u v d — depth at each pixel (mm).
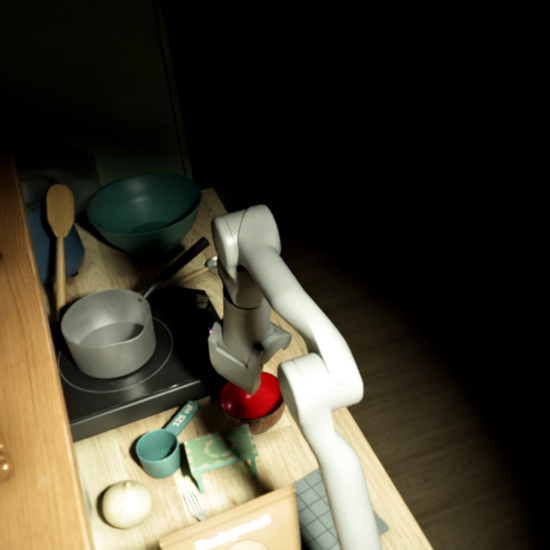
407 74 3512
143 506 1149
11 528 589
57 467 631
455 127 3756
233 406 1323
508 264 3038
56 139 1750
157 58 1724
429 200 3448
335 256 3182
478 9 5242
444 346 2709
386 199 3486
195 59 3130
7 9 1562
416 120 3671
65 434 659
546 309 2813
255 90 3298
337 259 3164
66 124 1738
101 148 1799
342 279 3058
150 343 1368
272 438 1288
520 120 3956
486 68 4487
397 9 3313
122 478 1250
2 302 813
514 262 3045
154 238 1642
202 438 1221
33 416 679
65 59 1657
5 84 1644
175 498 1210
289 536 965
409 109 3622
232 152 3429
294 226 3381
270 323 1099
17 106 1678
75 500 604
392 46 3405
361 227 3329
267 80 3291
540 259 3045
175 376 1342
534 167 3587
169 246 1701
